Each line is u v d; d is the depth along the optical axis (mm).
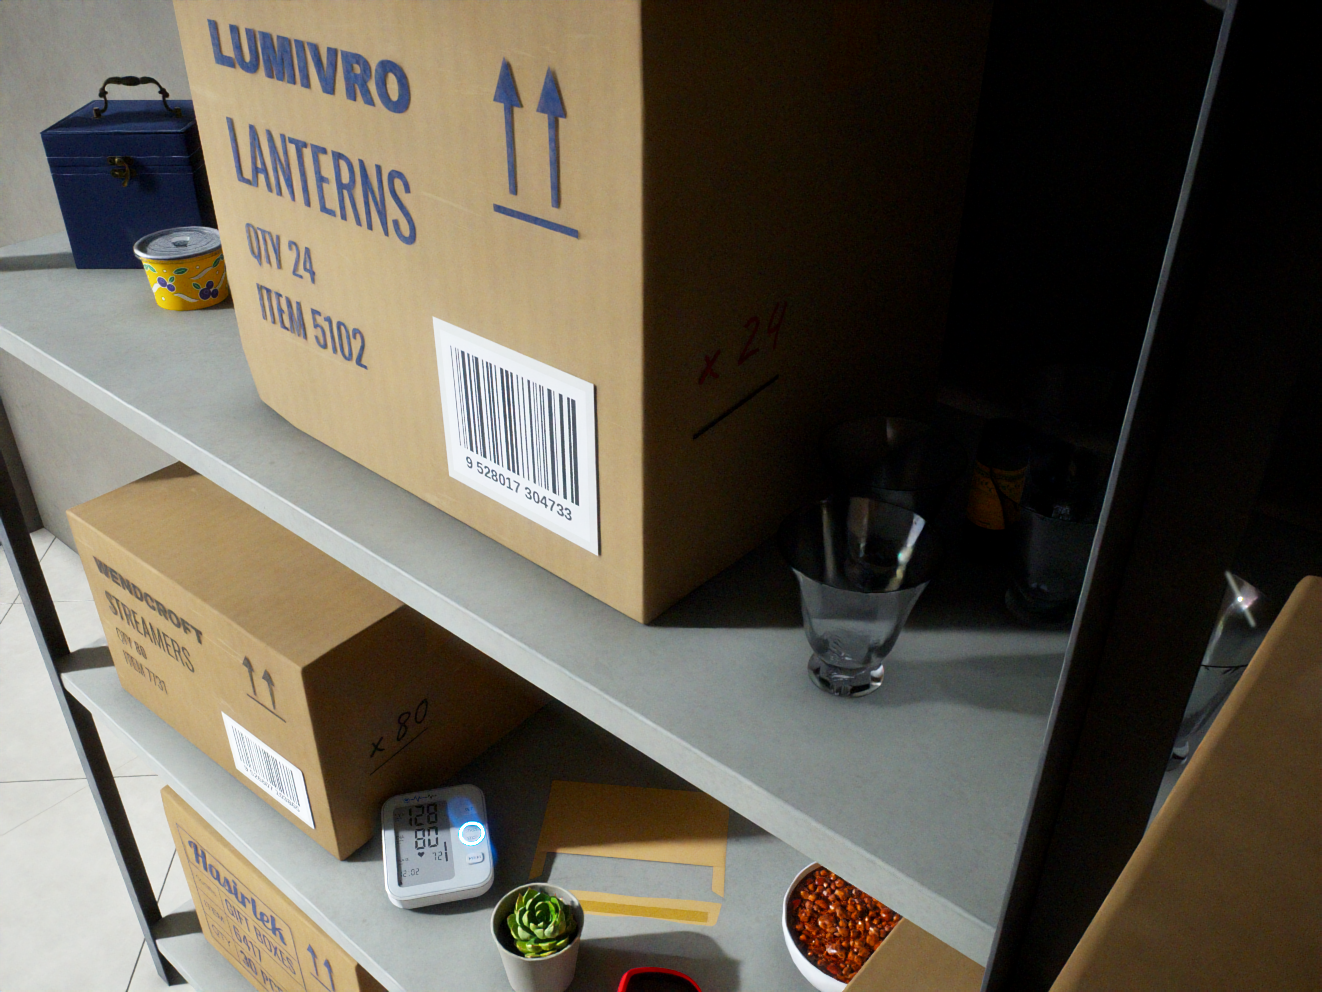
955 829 601
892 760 643
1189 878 229
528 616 751
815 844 611
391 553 811
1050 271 921
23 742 2387
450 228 709
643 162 583
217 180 883
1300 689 277
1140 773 423
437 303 749
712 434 719
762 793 625
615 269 626
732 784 639
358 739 1231
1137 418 337
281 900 1503
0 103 2139
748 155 644
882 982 863
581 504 730
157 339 1113
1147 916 222
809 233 718
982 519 785
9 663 2597
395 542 822
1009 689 693
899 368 881
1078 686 405
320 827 1272
